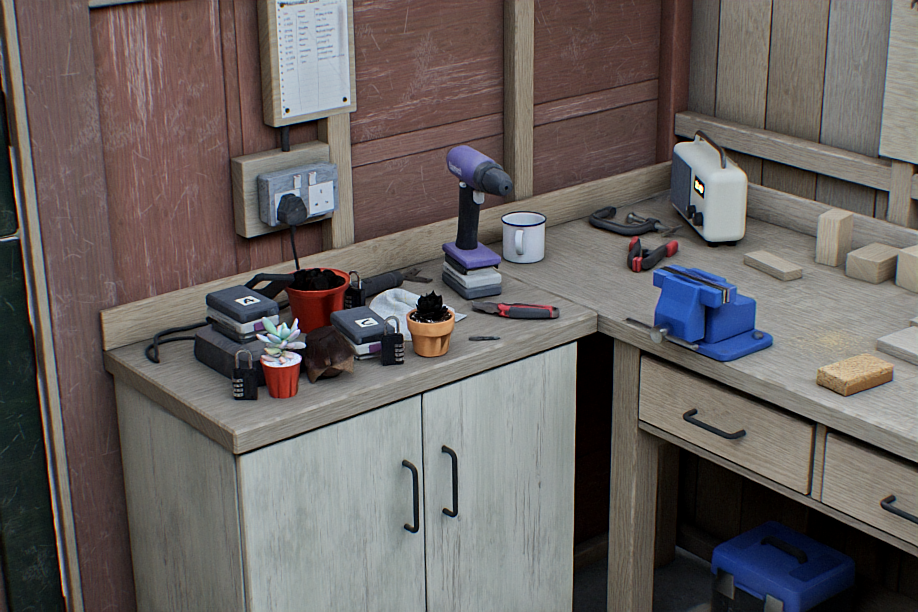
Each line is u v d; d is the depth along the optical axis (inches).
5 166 98.59
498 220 124.64
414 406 102.65
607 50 130.21
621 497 115.56
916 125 115.60
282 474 97.13
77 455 106.47
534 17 124.05
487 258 112.74
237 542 97.68
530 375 108.84
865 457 96.39
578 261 120.78
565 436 112.96
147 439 104.43
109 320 104.56
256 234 111.00
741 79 130.75
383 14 114.61
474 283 112.87
